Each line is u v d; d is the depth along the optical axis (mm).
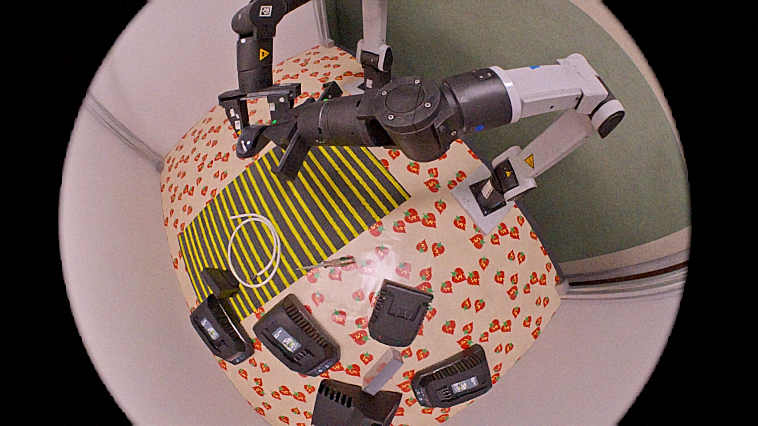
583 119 149
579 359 207
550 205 688
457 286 460
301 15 499
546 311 433
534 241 487
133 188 339
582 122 155
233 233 477
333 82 236
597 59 147
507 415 240
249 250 473
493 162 391
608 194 365
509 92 119
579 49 182
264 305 442
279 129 242
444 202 511
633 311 126
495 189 408
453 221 499
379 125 193
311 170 527
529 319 430
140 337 169
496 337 423
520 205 516
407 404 379
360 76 630
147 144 429
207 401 231
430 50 711
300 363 353
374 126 186
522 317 433
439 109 140
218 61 452
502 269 469
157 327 248
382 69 471
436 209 506
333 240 483
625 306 164
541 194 711
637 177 207
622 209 314
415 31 671
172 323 314
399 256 478
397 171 530
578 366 194
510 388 321
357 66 648
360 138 187
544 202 715
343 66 649
